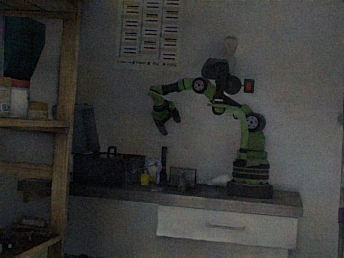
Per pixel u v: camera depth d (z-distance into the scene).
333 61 2.707
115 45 2.878
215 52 2.798
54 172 1.825
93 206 2.898
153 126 2.848
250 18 2.771
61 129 1.794
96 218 2.895
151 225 2.849
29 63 2.339
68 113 1.817
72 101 1.821
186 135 2.821
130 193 2.322
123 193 2.327
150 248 2.850
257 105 2.765
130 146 2.867
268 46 2.757
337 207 2.703
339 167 2.702
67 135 1.818
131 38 2.865
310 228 2.723
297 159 2.734
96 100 2.896
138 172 2.686
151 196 2.308
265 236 2.246
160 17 2.841
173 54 2.830
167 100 2.636
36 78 2.512
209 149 2.802
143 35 2.855
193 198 2.280
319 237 2.717
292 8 2.739
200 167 2.809
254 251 2.766
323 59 2.715
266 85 2.758
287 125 2.742
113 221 2.881
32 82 2.475
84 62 2.906
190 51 2.818
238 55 2.780
